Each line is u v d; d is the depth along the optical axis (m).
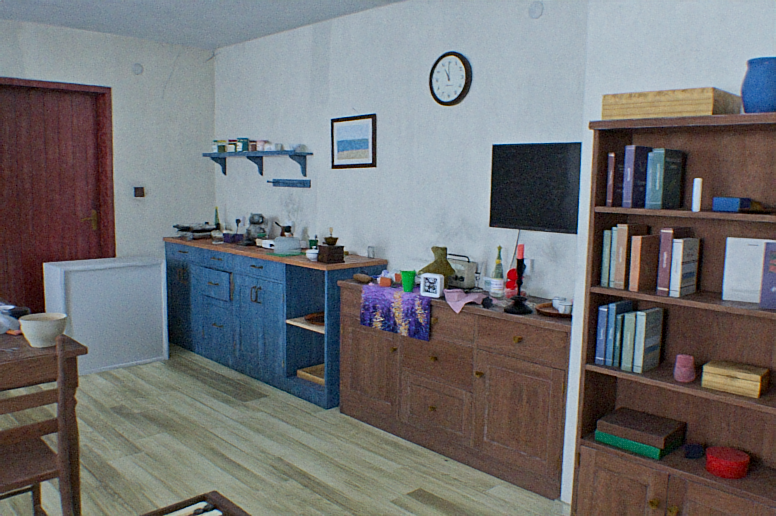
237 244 4.820
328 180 4.543
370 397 3.682
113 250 5.100
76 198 5.016
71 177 4.973
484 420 3.095
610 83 2.445
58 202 4.927
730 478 2.031
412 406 3.446
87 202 5.077
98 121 5.051
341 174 4.437
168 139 5.320
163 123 5.276
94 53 4.842
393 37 3.984
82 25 4.627
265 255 4.259
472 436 3.156
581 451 2.352
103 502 2.754
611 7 2.417
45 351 2.343
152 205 5.285
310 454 3.301
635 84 2.375
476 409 3.125
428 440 3.381
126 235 5.163
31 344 2.395
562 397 2.775
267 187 5.091
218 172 5.616
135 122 5.117
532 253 3.381
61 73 4.696
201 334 5.017
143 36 4.998
